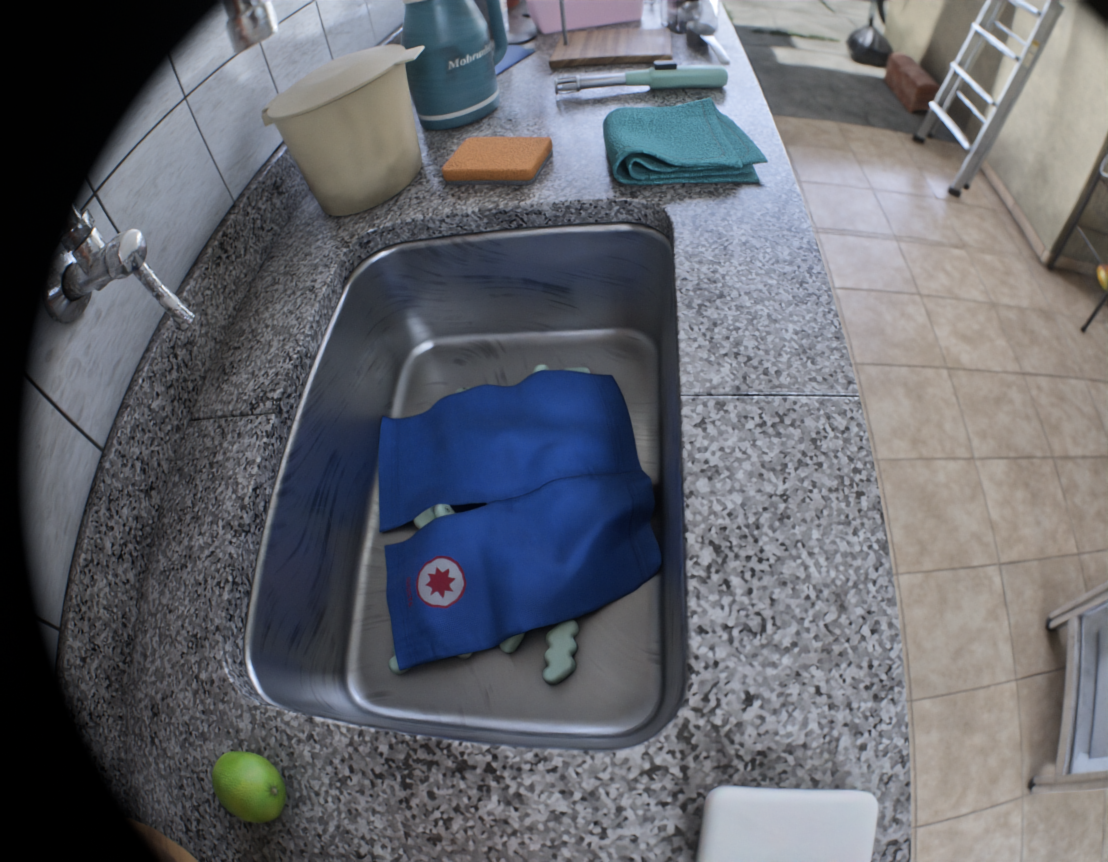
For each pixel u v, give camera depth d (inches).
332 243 19.72
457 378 25.09
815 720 11.51
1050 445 54.41
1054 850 33.55
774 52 104.77
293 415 16.90
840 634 12.43
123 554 11.86
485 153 20.69
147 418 13.31
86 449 10.62
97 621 10.13
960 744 40.40
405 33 18.77
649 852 10.18
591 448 22.32
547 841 10.28
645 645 19.49
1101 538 48.72
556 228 21.12
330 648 17.93
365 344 21.80
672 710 13.36
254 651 13.59
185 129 12.63
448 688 18.67
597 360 25.35
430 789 10.75
